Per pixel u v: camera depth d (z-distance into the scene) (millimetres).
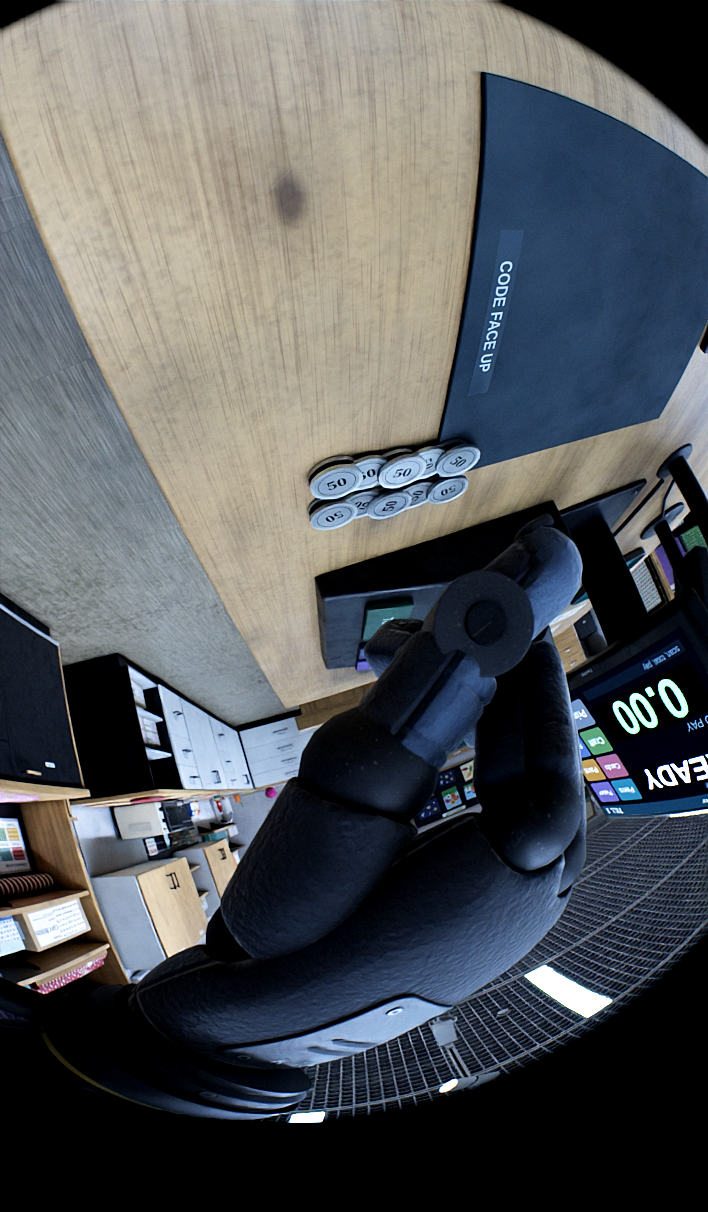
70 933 1462
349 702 1193
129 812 3056
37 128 80
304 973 52
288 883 62
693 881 1750
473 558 373
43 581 2056
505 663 73
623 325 206
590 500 417
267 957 57
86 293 140
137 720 2793
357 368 207
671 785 323
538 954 2465
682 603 268
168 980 58
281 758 6044
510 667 73
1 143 574
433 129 109
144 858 3235
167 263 141
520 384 237
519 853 56
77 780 2024
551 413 268
